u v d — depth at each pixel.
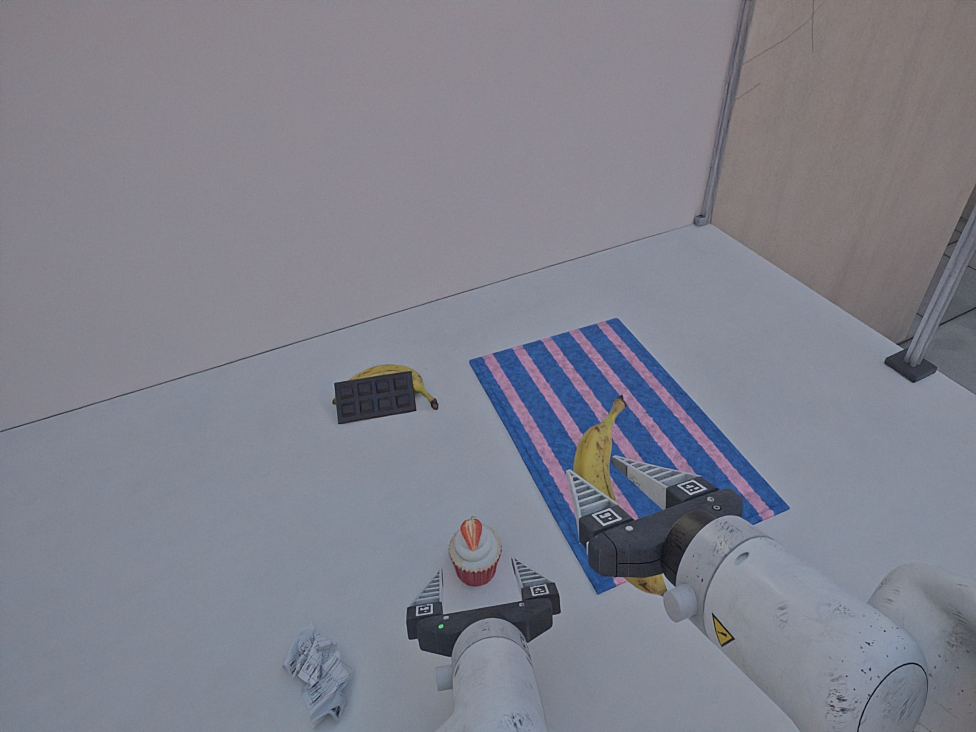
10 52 0.772
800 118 1.640
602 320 1.207
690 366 1.100
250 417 1.012
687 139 1.361
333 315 1.171
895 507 0.866
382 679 0.694
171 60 0.851
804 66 1.550
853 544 0.821
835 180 1.851
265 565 0.805
